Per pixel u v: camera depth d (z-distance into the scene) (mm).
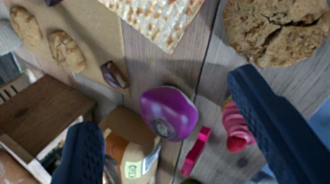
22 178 414
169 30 251
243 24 178
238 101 85
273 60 186
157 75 318
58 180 73
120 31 299
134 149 365
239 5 172
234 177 380
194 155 280
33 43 424
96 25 318
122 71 357
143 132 389
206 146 365
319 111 364
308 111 223
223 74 254
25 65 585
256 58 197
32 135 405
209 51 244
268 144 62
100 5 288
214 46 237
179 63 280
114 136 378
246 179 364
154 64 306
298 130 57
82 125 90
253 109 68
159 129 297
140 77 342
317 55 185
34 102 464
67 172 74
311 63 192
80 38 360
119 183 435
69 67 391
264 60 189
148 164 400
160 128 294
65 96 483
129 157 362
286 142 57
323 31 157
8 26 452
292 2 150
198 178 455
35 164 368
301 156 52
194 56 260
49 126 422
